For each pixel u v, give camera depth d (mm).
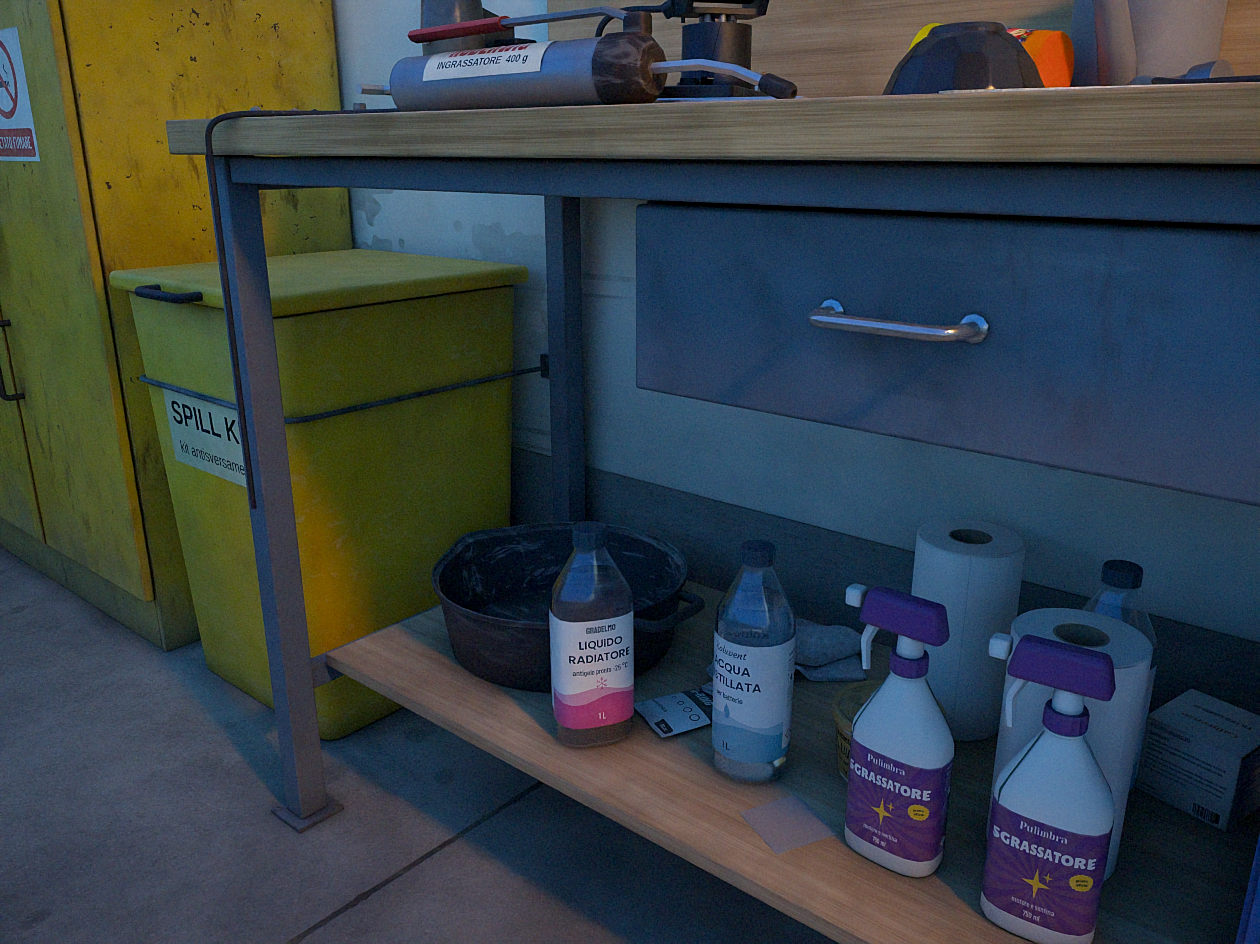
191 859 1308
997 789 850
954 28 767
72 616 1985
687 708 1193
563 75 825
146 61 1616
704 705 1200
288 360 1351
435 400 1556
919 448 1306
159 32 1623
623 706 1131
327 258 1735
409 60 936
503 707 1217
